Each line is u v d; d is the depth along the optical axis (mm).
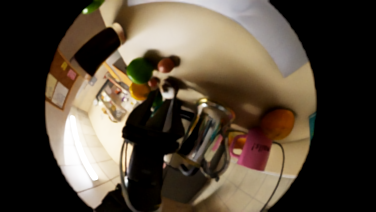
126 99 1660
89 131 1387
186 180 343
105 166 950
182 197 279
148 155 83
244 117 126
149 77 134
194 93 162
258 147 87
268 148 70
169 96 162
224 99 123
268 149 69
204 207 138
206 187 280
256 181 80
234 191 122
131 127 85
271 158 84
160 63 101
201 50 72
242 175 159
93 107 2064
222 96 120
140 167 69
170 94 158
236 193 106
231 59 61
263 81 51
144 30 70
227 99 118
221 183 222
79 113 1311
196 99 179
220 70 82
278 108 51
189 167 381
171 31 64
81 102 1512
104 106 1725
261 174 84
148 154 84
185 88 164
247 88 75
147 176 64
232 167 248
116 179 857
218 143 125
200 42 64
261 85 57
